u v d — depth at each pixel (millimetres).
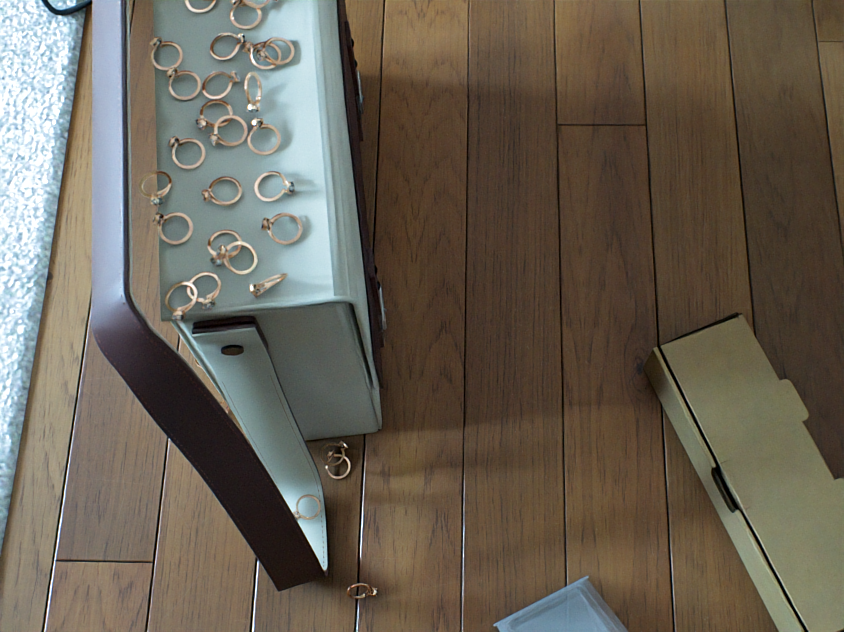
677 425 920
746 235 999
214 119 705
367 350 742
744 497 858
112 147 672
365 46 1083
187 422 700
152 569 905
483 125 1046
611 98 1053
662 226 1003
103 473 935
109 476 934
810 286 977
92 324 649
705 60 1065
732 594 883
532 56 1073
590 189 1019
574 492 917
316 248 669
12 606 897
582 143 1036
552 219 1009
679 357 902
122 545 913
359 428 920
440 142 1041
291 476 895
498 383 953
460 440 936
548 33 1082
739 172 1021
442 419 943
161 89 714
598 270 989
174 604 894
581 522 908
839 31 1073
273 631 884
